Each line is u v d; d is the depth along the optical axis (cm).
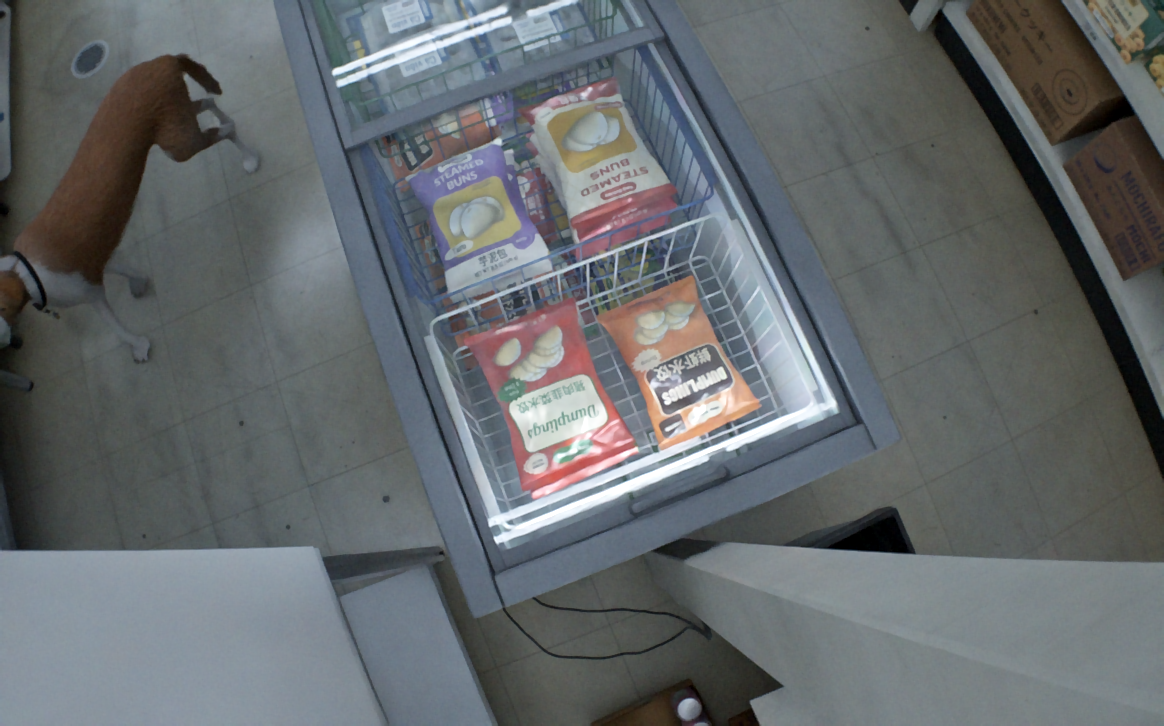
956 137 201.7
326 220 200.7
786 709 134.3
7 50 214.2
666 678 173.5
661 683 173.3
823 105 204.4
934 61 207.5
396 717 151.4
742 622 65.6
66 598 41.7
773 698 136.7
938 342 188.9
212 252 200.0
